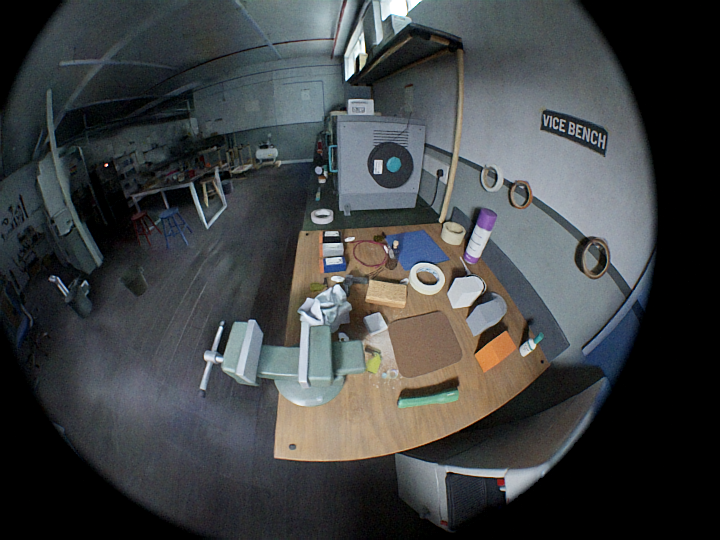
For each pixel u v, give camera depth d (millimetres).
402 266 586
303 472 364
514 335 278
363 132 761
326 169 1407
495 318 295
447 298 452
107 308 1040
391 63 924
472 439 209
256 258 1856
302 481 312
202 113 4351
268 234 2222
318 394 270
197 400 654
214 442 442
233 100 4259
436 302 449
